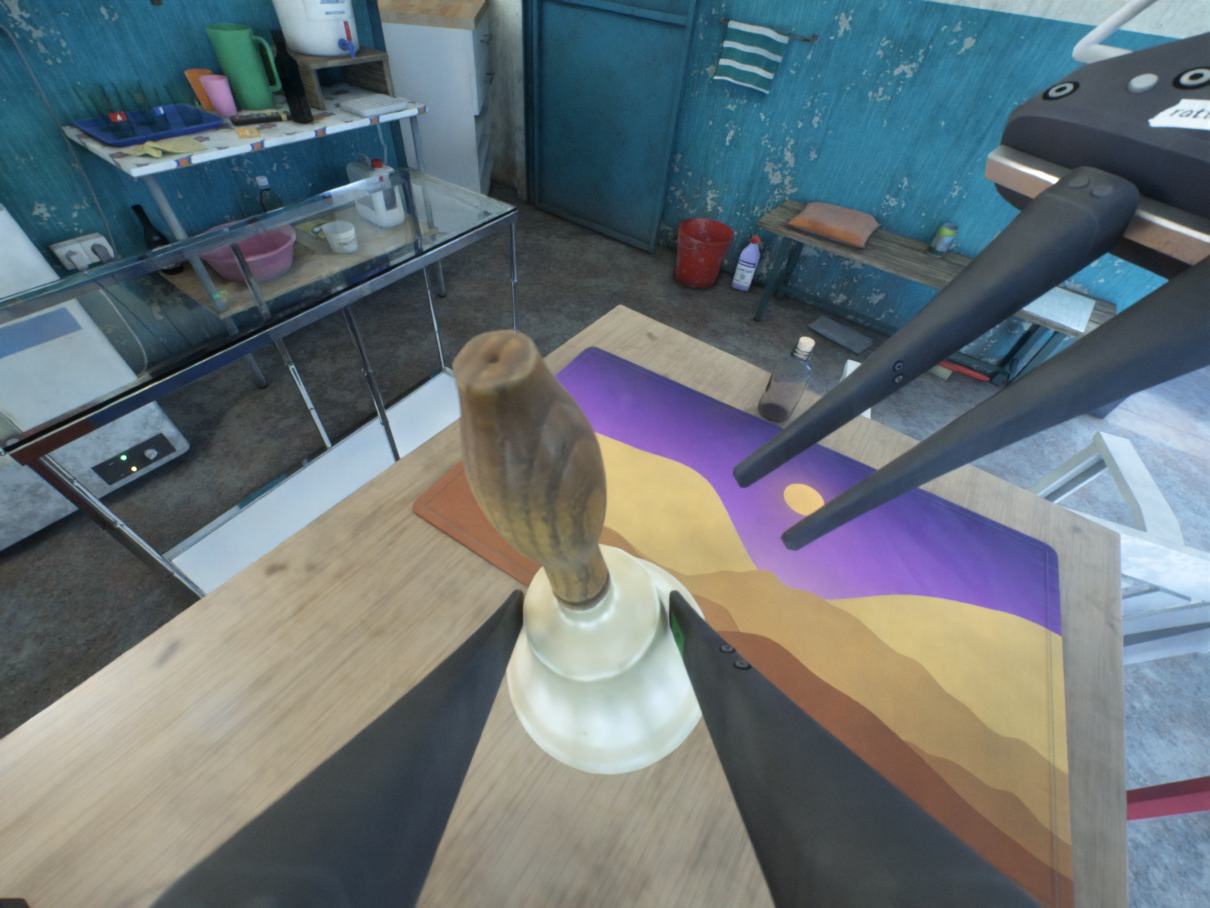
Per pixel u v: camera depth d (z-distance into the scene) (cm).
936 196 197.8
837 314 247.2
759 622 40.5
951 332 14.7
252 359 174.2
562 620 14.7
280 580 40.1
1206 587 57.7
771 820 7.0
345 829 5.7
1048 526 49.8
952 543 47.2
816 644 39.6
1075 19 153.3
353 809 6.0
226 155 137.8
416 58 217.8
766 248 249.7
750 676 9.8
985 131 179.1
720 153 237.2
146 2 140.8
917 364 15.3
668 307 240.7
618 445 52.7
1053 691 38.4
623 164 258.1
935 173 194.0
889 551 46.1
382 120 167.3
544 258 264.6
